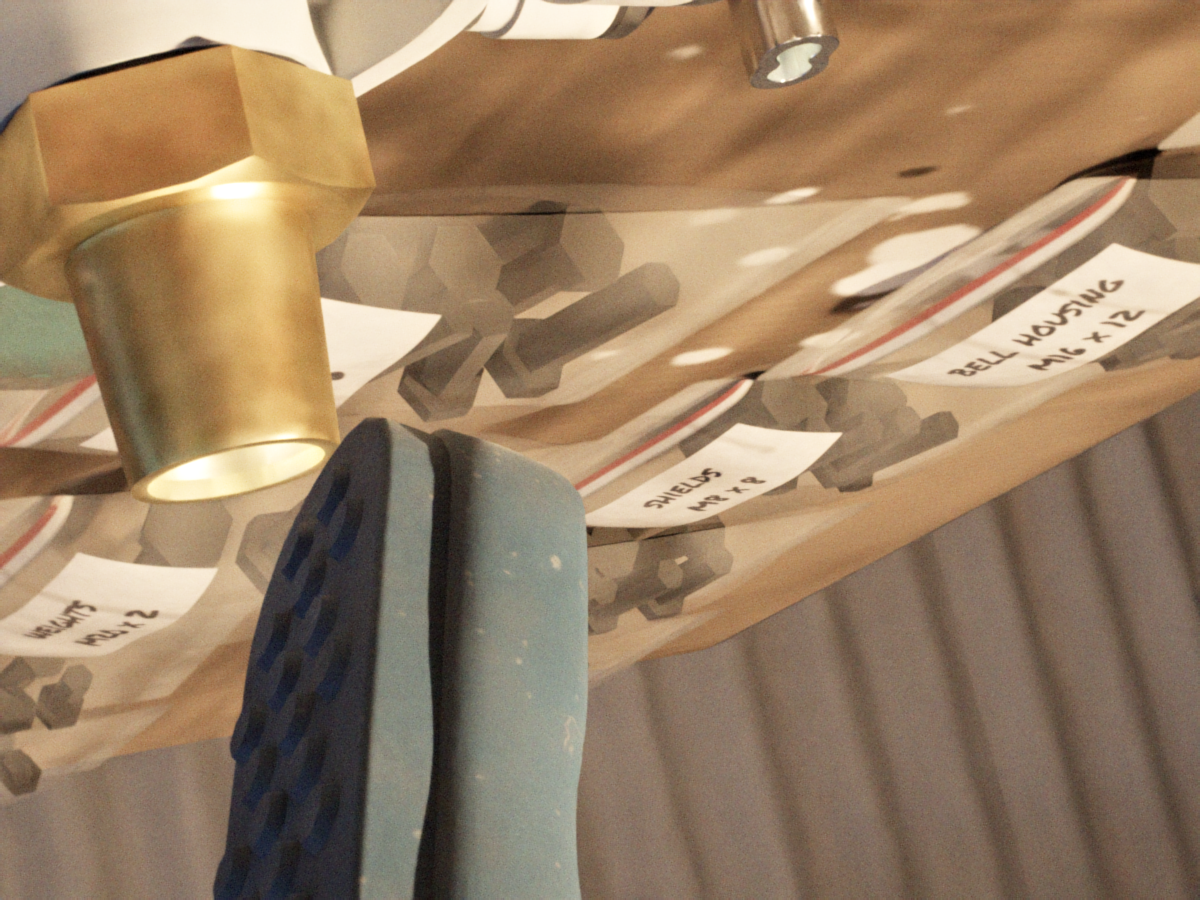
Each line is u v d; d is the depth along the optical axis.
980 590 1.837
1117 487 1.918
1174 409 1.964
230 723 0.951
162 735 0.939
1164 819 1.837
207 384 0.148
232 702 0.904
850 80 0.425
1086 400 0.747
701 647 1.063
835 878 1.733
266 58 0.151
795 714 1.756
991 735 1.816
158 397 0.148
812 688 1.759
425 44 0.174
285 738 0.114
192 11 0.150
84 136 0.147
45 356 0.268
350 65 0.177
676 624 0.982
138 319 0.149
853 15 0.396
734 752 1.717
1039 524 1.880
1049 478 1.885
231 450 0.148
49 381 0.269
